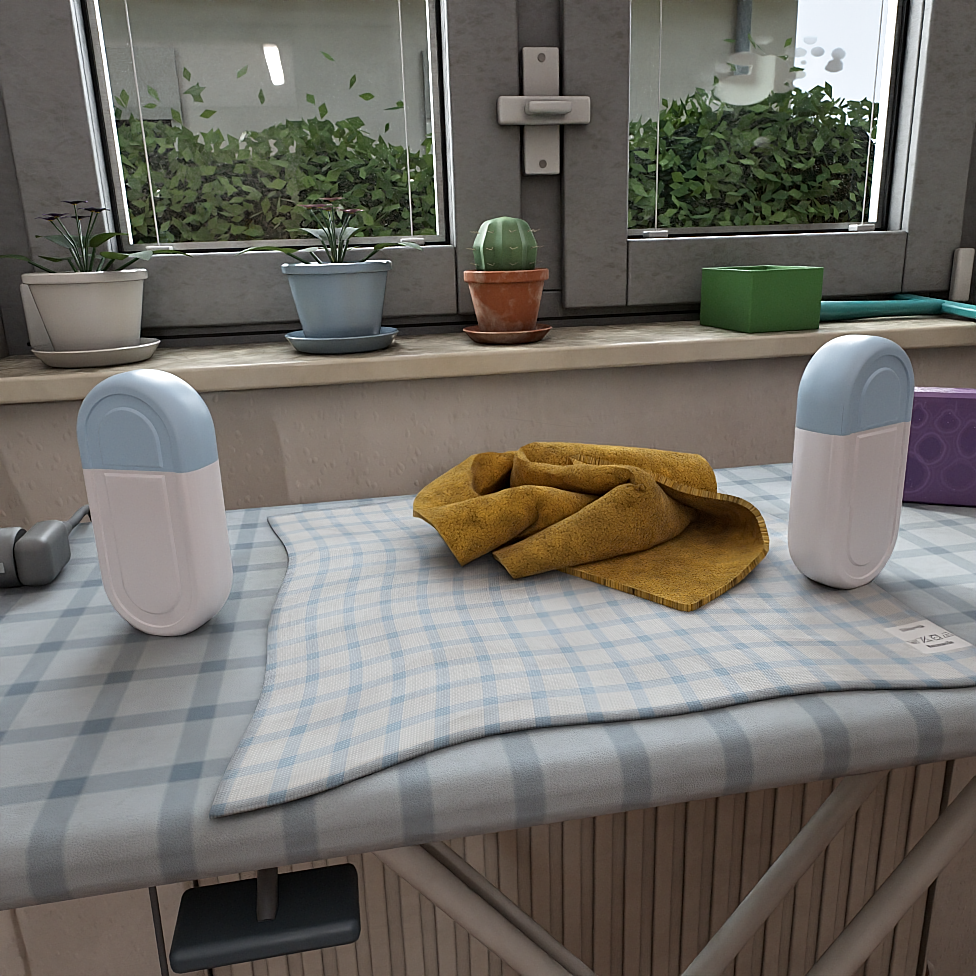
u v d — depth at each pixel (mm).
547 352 763
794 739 330
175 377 407
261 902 322
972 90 935
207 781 310
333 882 336
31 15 748
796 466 439
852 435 420
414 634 417
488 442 801
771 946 936
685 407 831
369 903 817
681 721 338
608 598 452
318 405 761
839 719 338
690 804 859
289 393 753
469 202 864
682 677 367
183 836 289
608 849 855
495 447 804
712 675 368
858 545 442
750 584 464
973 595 445
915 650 384
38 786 310
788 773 330
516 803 309
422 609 446
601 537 477
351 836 299
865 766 338
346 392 762
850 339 424
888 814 916
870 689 356
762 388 841
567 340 812
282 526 582
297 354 771
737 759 325
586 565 487
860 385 414
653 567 481
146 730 344
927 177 953
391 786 306
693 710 343
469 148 850
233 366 714
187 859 289
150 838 287
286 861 300
